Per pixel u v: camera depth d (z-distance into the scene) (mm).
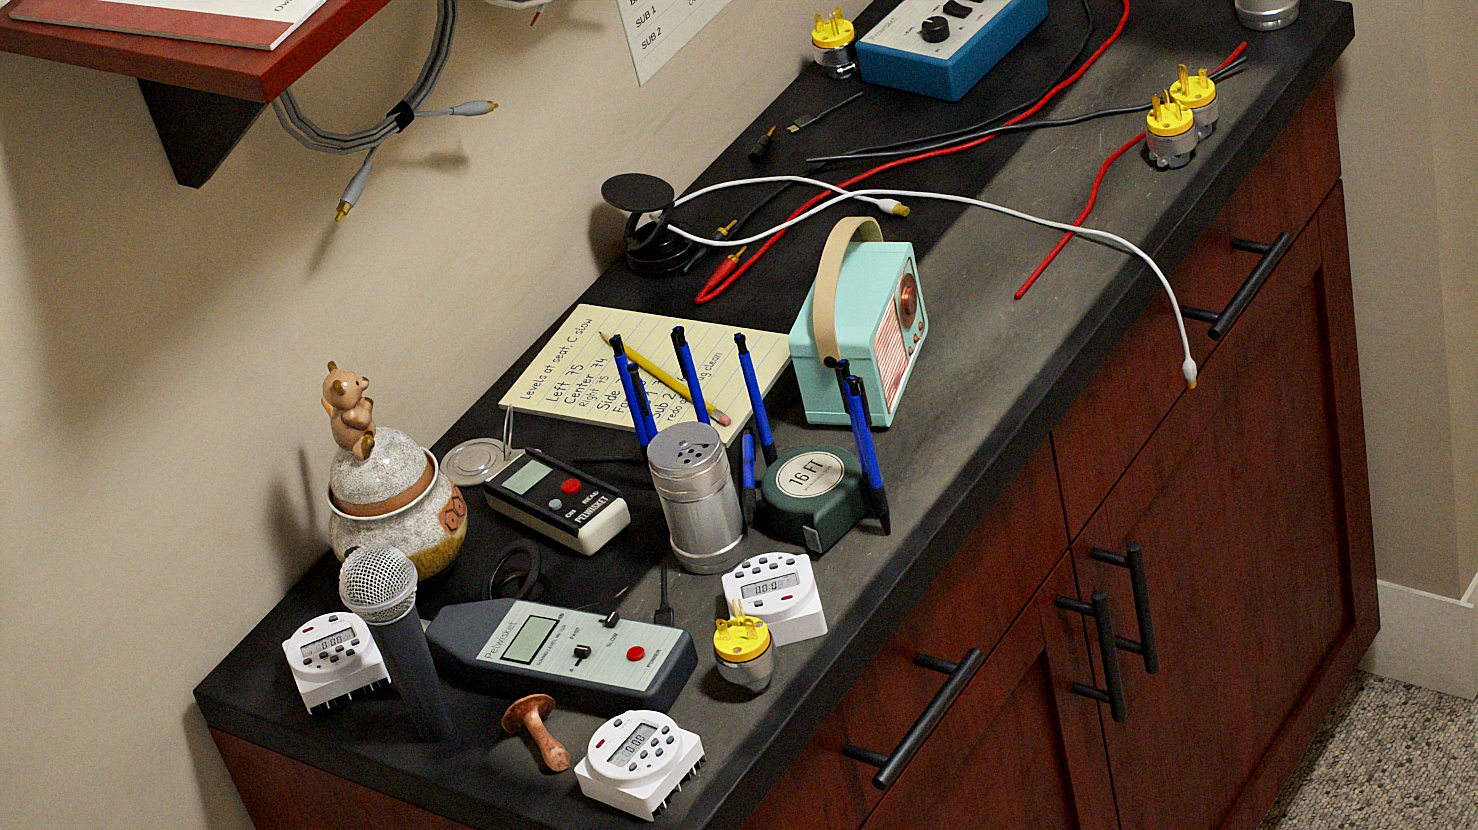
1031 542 2064
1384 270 2524
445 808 1809
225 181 1864
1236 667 2483
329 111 1935
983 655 1940
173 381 1863
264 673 1915
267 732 1888
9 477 1758
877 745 1932
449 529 1906
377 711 1860
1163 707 2363
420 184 2033
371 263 2007
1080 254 2100
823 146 2290
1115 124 2228
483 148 2084
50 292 1754
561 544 1958
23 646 1799
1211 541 2371
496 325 2144
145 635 1892
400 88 1991
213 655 1954
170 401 1865
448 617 1878
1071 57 2311
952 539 1907
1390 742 2780
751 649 1767
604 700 1799
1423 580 2753
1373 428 2659
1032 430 1972
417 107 1938
